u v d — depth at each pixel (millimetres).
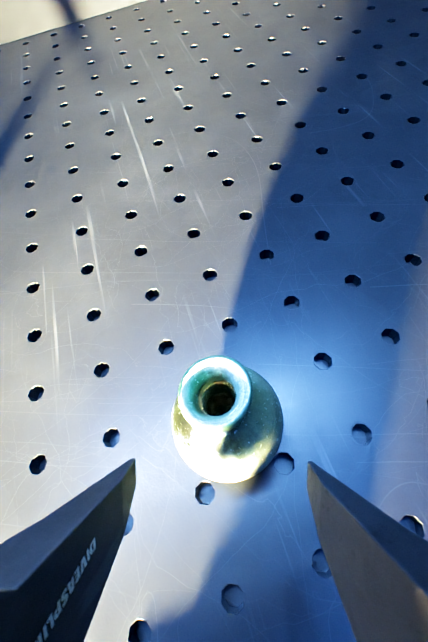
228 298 268
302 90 401
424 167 311
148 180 356
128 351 257
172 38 521
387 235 278
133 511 202
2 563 63
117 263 303
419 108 355
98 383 247
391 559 65
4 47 595
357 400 216
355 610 79
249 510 194
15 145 427
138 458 217
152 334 261
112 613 179
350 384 222
